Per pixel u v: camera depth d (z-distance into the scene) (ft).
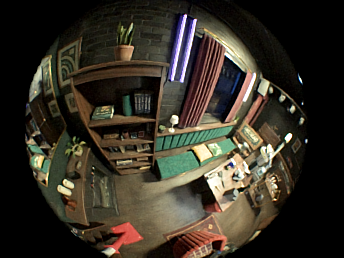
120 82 2.242
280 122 5.291
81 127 2.629
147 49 1.845
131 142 2.945
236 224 1.750
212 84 3.019
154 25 1.274
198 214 3.300
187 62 2.441
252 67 3.028
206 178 3.343
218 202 2.340
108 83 2.094
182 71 2.652
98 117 2.018
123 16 0.697
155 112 2.525
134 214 2.963
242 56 2.428
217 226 2.225
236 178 3.090
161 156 5.341
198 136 5.570
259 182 4.416
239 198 3.733
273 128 6.923
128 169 4.993
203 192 4.381
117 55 1.218
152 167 5.035
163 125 4.028
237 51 2.217
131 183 4.547
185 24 1.340
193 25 1.315
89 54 1.179
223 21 1.008
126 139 3.001
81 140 2.988
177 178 5.398
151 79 2.539
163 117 3.923
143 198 3.944
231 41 1.819
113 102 2.591
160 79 1.783
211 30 1.515
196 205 3.851
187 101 3.408
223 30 1.424
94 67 0.989
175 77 2.754
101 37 0.981
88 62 1.343
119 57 1.262
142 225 2.466
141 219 2.794
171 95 3.272
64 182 0.833
